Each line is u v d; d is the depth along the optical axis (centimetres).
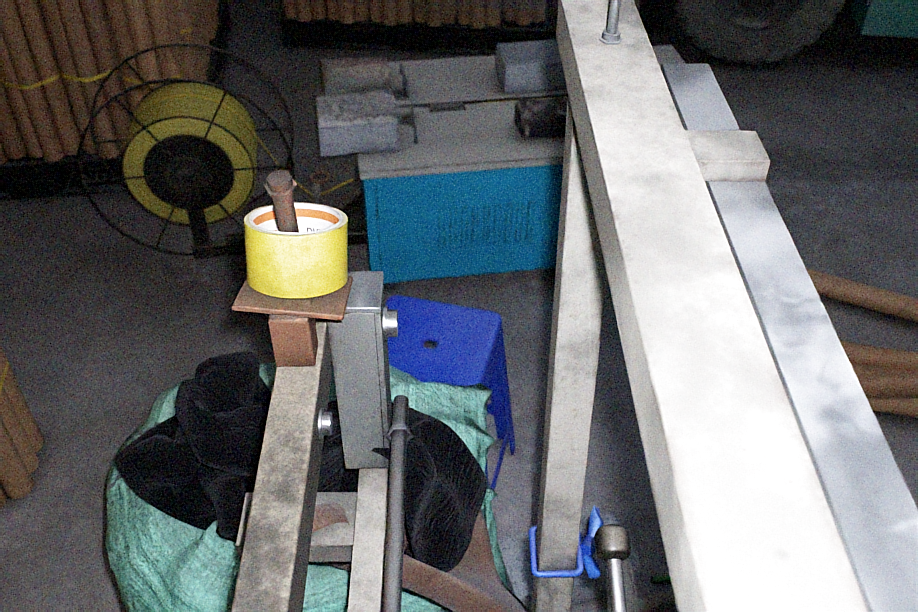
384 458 96.3
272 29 383.4
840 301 255.1
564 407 88.9
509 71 248.3
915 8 337.3
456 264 248.8
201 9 326.2
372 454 95.8
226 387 117.4
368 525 92.0
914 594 38.2
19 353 237.0
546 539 98.6
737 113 333.5
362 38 375.5
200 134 231.7
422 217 236.4
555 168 232.2
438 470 103.3
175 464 115.1
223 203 246.5
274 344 76.6
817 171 305.0
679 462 37.9
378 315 82.3
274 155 309.5
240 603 61.7
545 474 94.3
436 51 367.2
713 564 34.3
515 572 180.0
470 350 175.9
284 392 76.4
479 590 103.2
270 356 237.0
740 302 45.6
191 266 264.5
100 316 248.0
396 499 82.7
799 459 38.1
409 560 100.3
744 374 41.8
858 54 371.3
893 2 336.6
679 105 69.2
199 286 257.8
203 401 114.0
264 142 315.7
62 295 254.5
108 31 262.2
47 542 194.0
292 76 352.0
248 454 109.3
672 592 179.9
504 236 244.7
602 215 54.7
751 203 59.6
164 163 234.5
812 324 50.8
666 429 39.3
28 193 288.3
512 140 234.7
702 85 71.7
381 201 231.0
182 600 113.5
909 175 303.8
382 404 90.4
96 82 267.6
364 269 264.0
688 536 35.5
